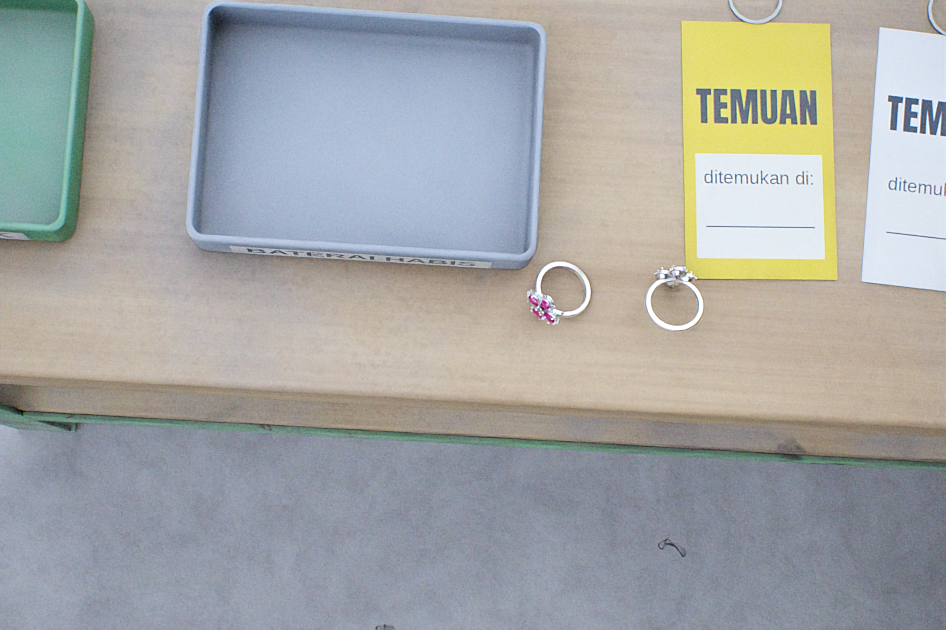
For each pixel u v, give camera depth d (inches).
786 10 23.04
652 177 22.59
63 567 50.57
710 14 22.96
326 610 50.87
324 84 22.39
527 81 22.55
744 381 22.28
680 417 22.68
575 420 44.24
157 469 51.15
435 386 22.01
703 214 22.53
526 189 22.31
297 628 50.75
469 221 22.25
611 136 22.64
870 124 22.89
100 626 50.40
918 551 52.25
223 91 22.29
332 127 22.31
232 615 50.68
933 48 23.06
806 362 22.37
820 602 51.84
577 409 22.25
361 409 43.93
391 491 51.50
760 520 52.08
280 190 22.15
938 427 22.40
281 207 22.12
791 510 52.18
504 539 51.51
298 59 22.41
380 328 22.08
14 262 21.90
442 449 51.77
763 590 51.78
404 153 22.32
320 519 51.24
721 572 51.78
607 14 22.87
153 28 22.45
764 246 22.52
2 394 43.41
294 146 22.25
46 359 21.75
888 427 22.50
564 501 51.78
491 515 51.58
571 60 22.75
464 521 51.51
